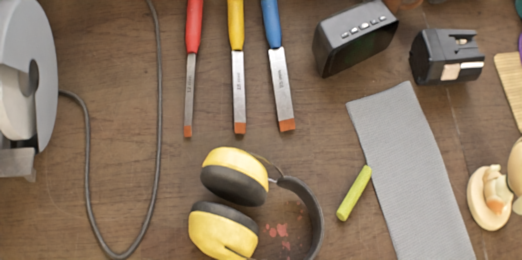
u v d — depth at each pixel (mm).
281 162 617
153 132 625
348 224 584
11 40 441
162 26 706
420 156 632
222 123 638
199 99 652
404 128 651
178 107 644
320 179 610
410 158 629
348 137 641
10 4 448
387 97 671
